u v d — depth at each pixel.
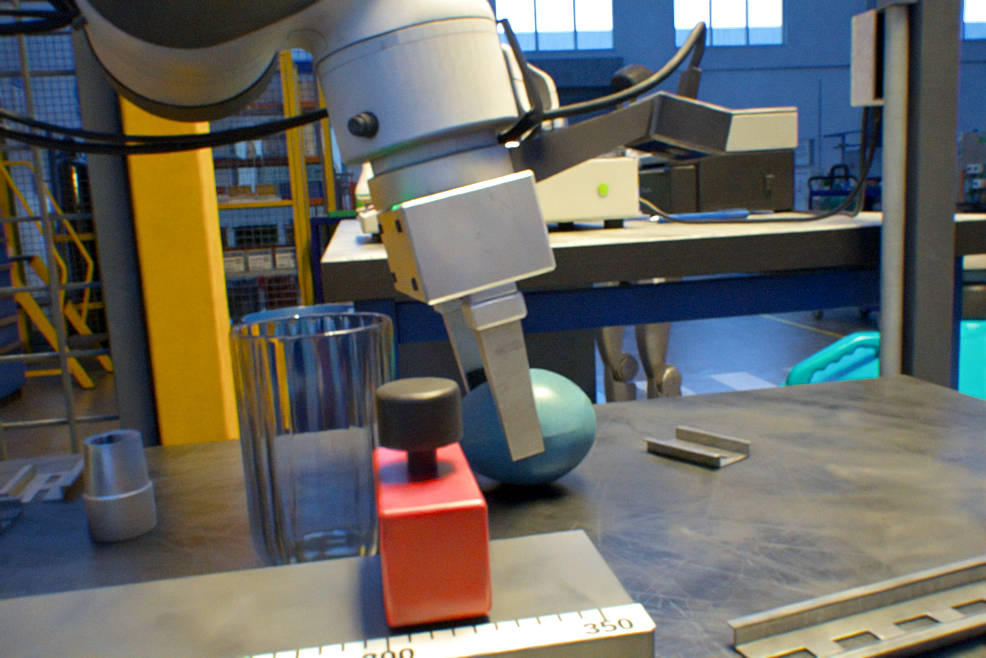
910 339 0.807
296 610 0.207
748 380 4.063
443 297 0.360
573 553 0.231
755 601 0.301
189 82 0.379
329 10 0.357
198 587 0.223
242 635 0.197
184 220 0.591
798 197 8.958
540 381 0.415
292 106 5.200
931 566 0.320
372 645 0.188
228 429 0.618
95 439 0.400
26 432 3.821
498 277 0.365
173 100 0.421
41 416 4.117
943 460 0.437
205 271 0.598
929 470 0.423
